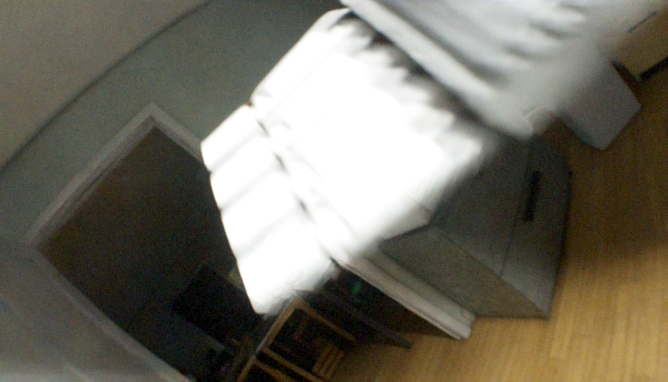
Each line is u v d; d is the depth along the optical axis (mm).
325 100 93
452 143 68
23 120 957
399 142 75
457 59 60
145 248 3158
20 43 761
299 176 94
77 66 1081
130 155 1918
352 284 3047
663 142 912
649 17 900
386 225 1220
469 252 979
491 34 53
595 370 721
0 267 629
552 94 68
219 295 7971
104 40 1134
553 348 923
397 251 1312
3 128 877
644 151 995
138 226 2683
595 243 1028
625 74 1329
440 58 64
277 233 2668
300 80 103
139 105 1276
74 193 1058
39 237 960
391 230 1232
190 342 4357
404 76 80
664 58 1018
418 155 72
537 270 1057
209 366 4319
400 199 75
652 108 1041
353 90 92
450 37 59
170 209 3218
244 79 1503
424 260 1232
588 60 62
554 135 1752
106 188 1855
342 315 2312
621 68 1385
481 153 1139
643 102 1113
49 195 1014
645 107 1088
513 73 55
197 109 1366
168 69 1384
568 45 50
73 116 1149
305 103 97
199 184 3622
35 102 971
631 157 1055
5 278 594
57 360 528
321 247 88
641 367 593
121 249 2589
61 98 1097
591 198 1180
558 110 1311
